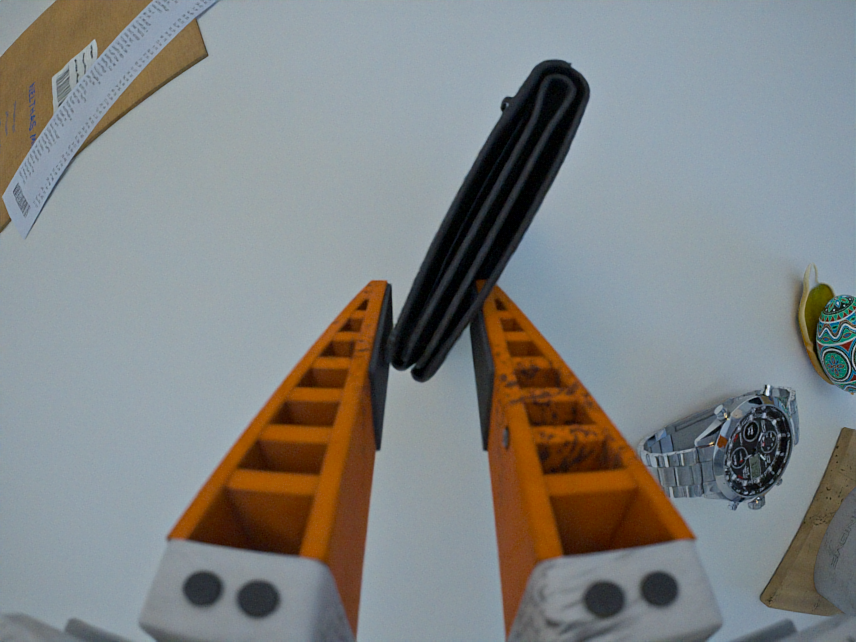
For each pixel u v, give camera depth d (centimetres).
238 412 22.7
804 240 20.8
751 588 20.5
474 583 21.8
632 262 21.6
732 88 21.3
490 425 8.7
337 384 8.3
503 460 7.0
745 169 21.2
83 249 23.7
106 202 23.6
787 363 20.8
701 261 21.3
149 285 23.2
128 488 23.1
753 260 21.1
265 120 23.0
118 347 23.3
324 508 5.2
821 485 20.1
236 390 22.7
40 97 24.0
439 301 9.9
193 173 23.2
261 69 23.1
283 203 22.8
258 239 22.8
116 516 23.2
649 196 21.6
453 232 11.5
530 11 22.2
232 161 23.0
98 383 23.4
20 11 25.5
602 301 21.7
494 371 8.1
